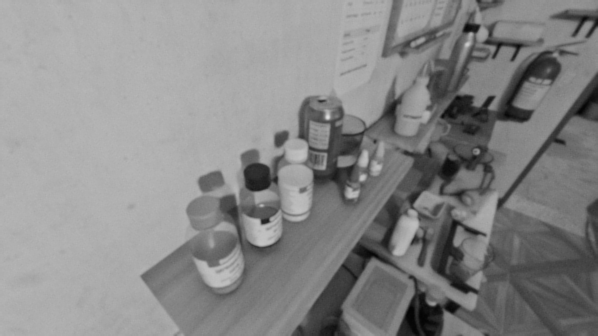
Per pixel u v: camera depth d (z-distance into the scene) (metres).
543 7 1.482
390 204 0.925
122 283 0.310
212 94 0.303
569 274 1.657
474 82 1.871
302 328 0.690
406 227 0.778
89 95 0.209
